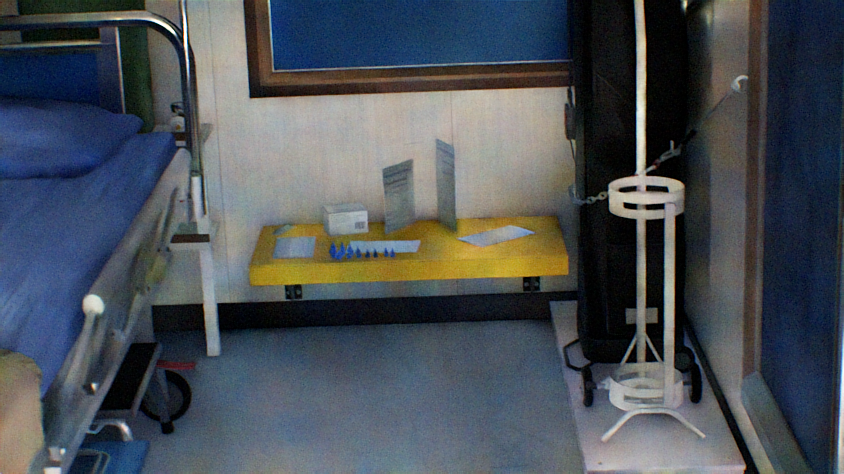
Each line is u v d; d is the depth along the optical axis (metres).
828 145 2.588
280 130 4.220
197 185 3.878
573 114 3.773
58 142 3.430
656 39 3.543
